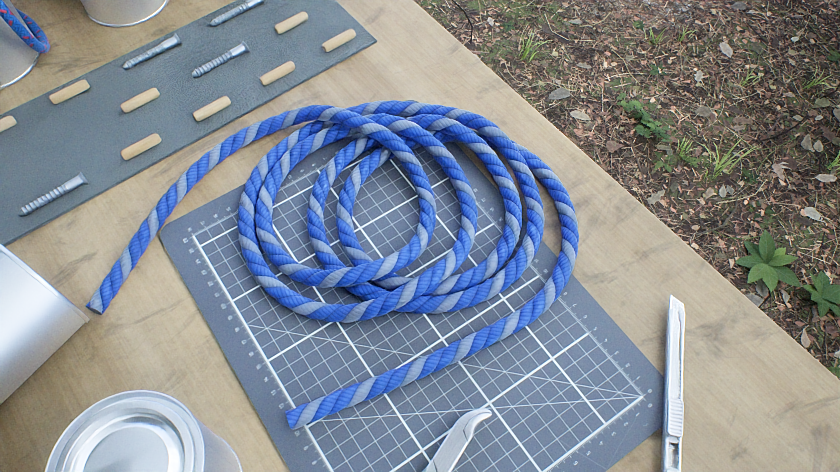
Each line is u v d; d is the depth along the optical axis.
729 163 1.383
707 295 0.440
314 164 0.489
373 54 0.548
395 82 0.533
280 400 0.401
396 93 0.527
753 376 0.413
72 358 0.416
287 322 0.426
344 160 0.479
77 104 0.516
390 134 0.473
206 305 0.432
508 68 1.564
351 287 0.428
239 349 0.417
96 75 0.531
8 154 0.492
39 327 0.373
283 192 0.476
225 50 0.546
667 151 1.443
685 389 0.408
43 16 0.569
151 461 0.309
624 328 0.428
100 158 0.490
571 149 0.500
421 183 0.466
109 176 0.482
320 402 0.389
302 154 0.483
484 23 1.640
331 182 0.472
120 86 0.526
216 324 0.425
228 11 0.560
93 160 0.490
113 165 0.487
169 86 0.526
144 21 0.565
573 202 0.476
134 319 0.430
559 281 0.429
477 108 0.520
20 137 0.500
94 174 0.483
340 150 0.482
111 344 0.421
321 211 0.458
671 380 0.404
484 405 0.400
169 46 0.541
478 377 0.409
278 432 0.392
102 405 0.324
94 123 0.507
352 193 0.464
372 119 0.484
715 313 0.434
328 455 0.385
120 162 0.489
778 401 0.405
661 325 0.429
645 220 0.469
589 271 0.449
